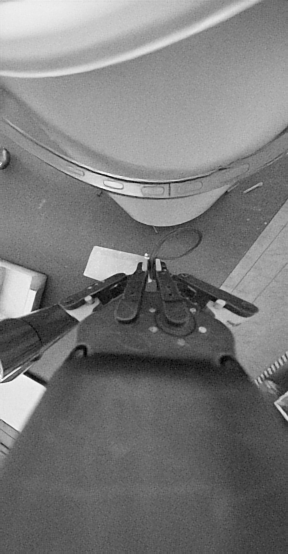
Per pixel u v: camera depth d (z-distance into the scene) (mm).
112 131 64
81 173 86
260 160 90
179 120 57
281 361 953
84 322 63
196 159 82
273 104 59
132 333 56
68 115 61
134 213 205
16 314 404
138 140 68
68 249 324
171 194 96
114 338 55
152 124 59
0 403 500
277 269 870
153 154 76
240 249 234
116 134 66
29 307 328
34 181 316
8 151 320
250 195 218
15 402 474
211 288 84
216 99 51
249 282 922
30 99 60
